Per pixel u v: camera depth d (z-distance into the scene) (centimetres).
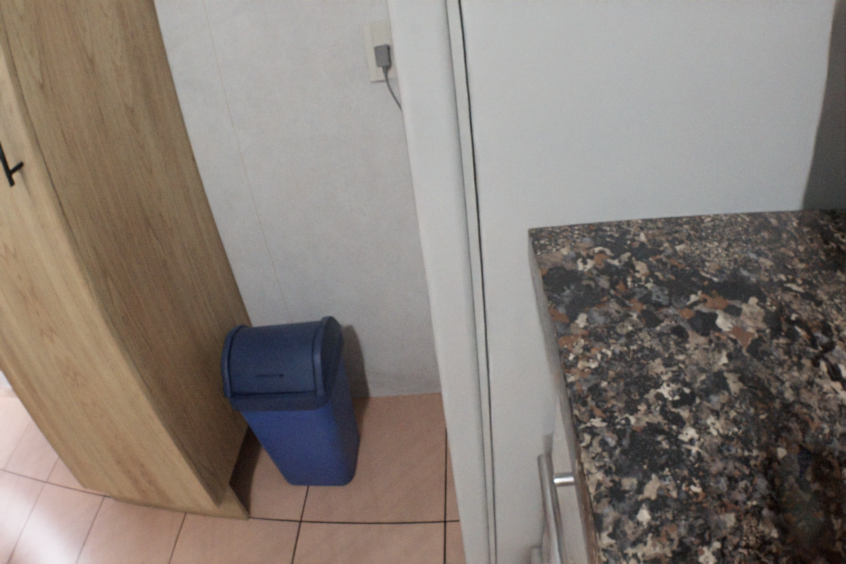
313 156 107.9
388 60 92.6
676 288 29.3
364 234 119.2
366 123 103.3
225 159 108.3
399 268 124.4
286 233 119.7
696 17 31.3
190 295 104.0
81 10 61.5
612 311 28.6
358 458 133.6
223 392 116.1
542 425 58.4
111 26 71.2
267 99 100.1
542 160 39.6
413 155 40.1
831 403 19.3
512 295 47.6
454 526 113.0
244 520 120.3
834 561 13.3
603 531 18.1
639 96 35.7
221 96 99.3
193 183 106.9
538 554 40.8
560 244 35.3
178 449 92.8
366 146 106.4
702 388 22.6
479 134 38.7
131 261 81.8
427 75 36.1
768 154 36.9
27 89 51.1
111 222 75.6
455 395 55.8
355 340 138.7
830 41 29.5
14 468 138.3
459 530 111.9
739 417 20.6
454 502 118.5
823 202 38.8
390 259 123.0
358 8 89.0
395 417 143.8
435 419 141.0
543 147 39.0
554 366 28.6
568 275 32.2
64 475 135.6
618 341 26.6
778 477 17.4
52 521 119.0
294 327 109.7
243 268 126.1
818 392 20.1
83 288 68.8
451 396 55.9
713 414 21.2
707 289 28.6
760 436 19.4
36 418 94.8
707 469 19.0
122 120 78.0
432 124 38.4
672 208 41.2
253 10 88.5
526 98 36.7
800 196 38.8
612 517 18.5
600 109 36.7
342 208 115.3
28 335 76.9
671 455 20.1
